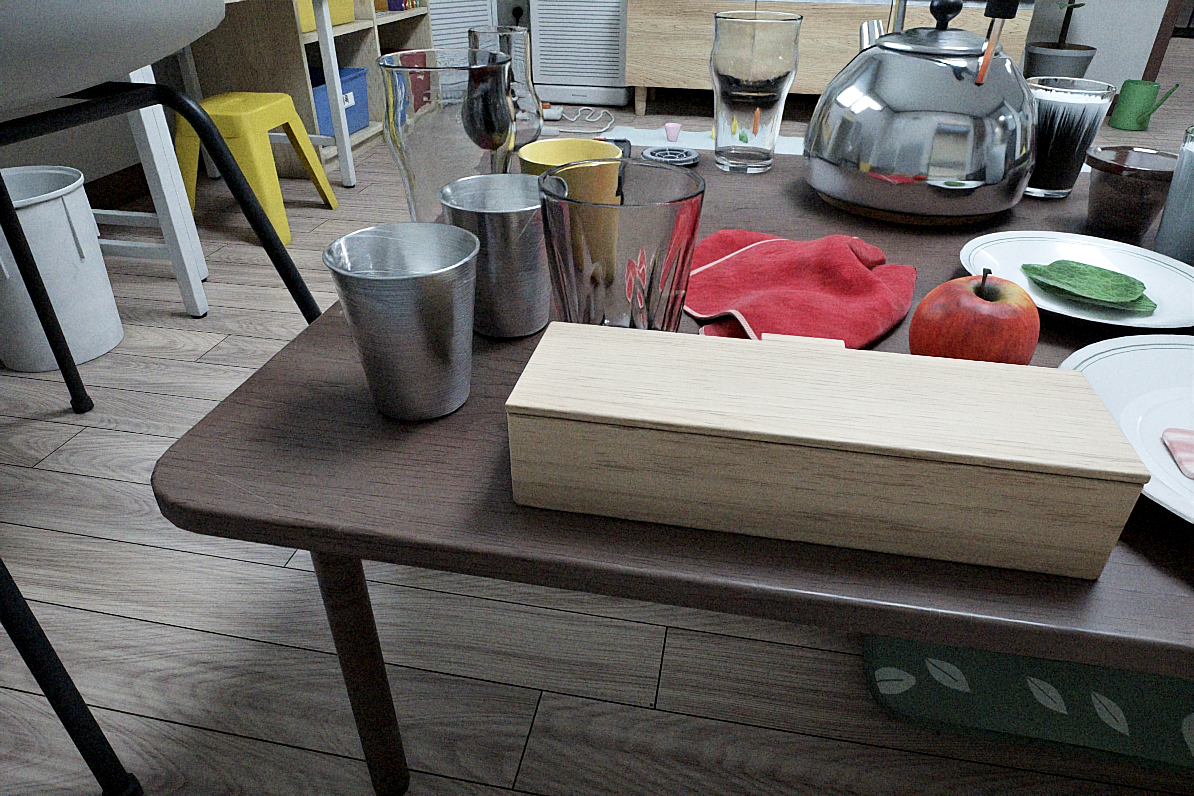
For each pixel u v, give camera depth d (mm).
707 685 653
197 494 352
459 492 355
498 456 379
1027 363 412
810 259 522
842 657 679
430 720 622
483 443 388
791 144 2222
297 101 1824
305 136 1628
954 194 636
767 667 669
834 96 677
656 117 2561
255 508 344
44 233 1013
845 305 490
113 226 1622
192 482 359
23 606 498
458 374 400
